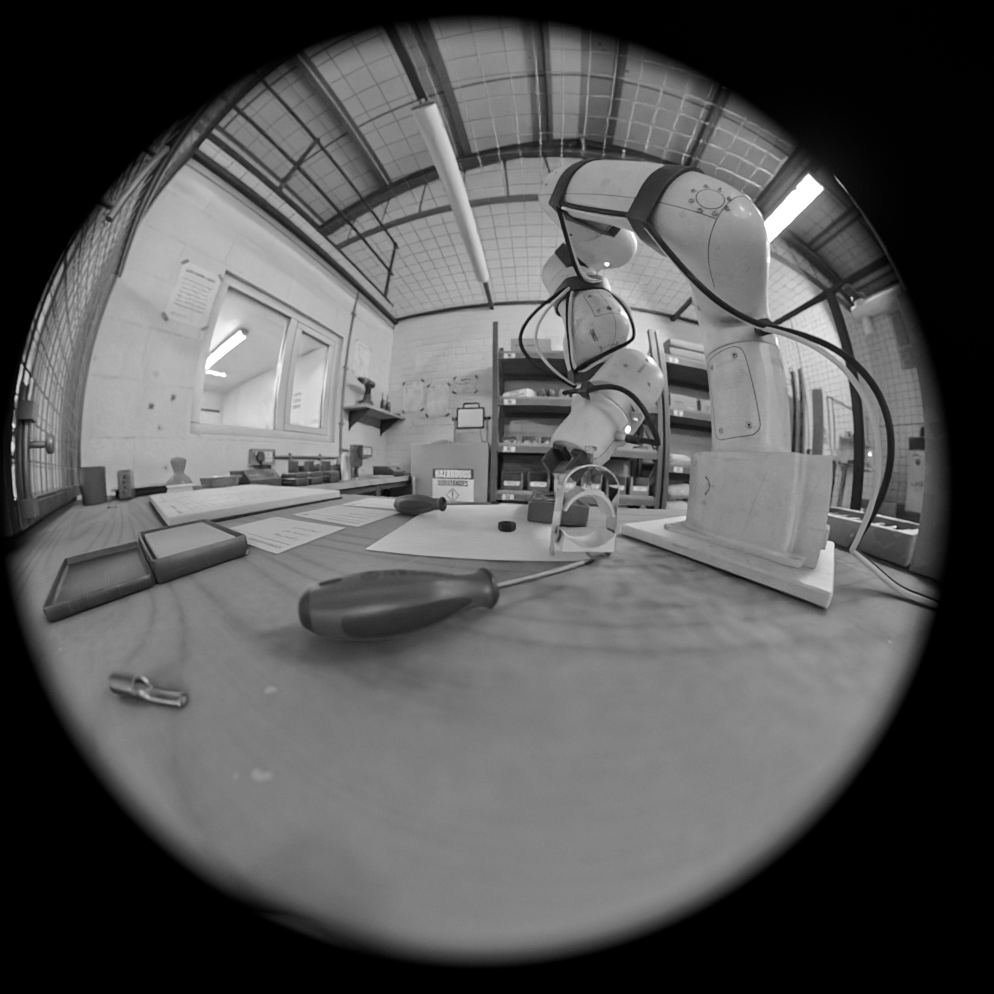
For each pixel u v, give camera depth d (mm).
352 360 1596
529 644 76
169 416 467
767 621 52
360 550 165
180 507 176
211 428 689
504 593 115
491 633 83
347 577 73
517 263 1743
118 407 245
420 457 1665
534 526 248
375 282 2068
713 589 91
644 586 110
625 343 224
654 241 95
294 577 111
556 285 250
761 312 86
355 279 1328
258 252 588
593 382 217
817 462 58
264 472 718
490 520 274
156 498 215
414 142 1122
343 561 142
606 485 1465
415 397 2107
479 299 1873
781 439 95
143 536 84
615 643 71
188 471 584
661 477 1328
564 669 62
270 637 62
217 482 464
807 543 64
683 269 84
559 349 1792
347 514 280
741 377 112
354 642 71
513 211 1632
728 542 120
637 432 1725
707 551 121
